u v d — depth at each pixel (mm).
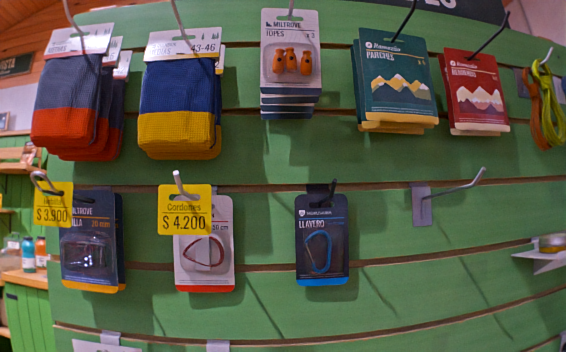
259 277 409
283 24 362
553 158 474
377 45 403
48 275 382
